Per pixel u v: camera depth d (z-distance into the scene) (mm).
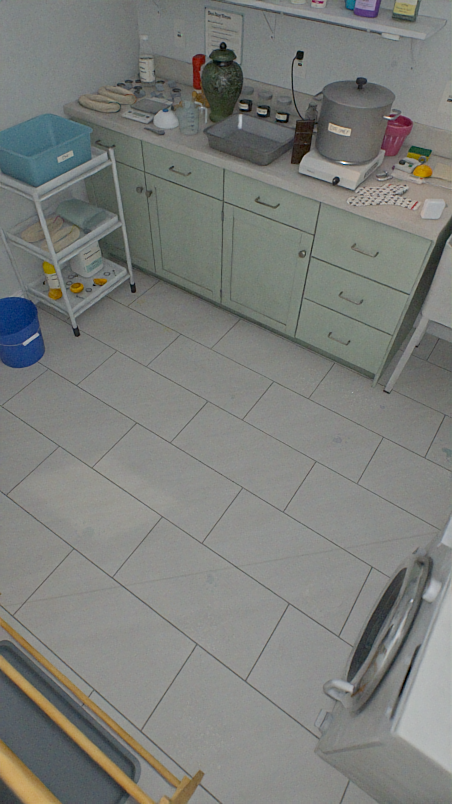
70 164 2102
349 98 1679
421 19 1757
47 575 1778
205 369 2458
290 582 1784
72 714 1502
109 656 1613
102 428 2207
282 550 1861
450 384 2435
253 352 2545
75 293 2607
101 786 1393
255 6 1890
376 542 1891
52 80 2227
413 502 2007
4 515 1925
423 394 2388
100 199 2648
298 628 1684
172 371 2444
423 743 790
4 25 1945
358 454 2152
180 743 1467
